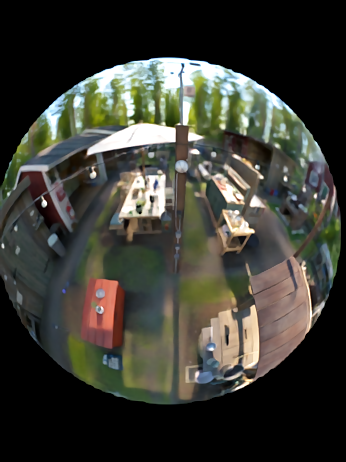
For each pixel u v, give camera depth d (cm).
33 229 168.9
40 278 168.6
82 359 93.1
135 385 74.9
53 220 277.3
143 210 251.9
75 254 264.1
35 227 170.4
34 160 146.1
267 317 47.4
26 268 126.5
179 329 166.6
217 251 272.6
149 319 179.2
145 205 263.2
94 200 428.2
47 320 127.2
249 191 241.3
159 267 249.9
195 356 128.1
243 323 113.4
